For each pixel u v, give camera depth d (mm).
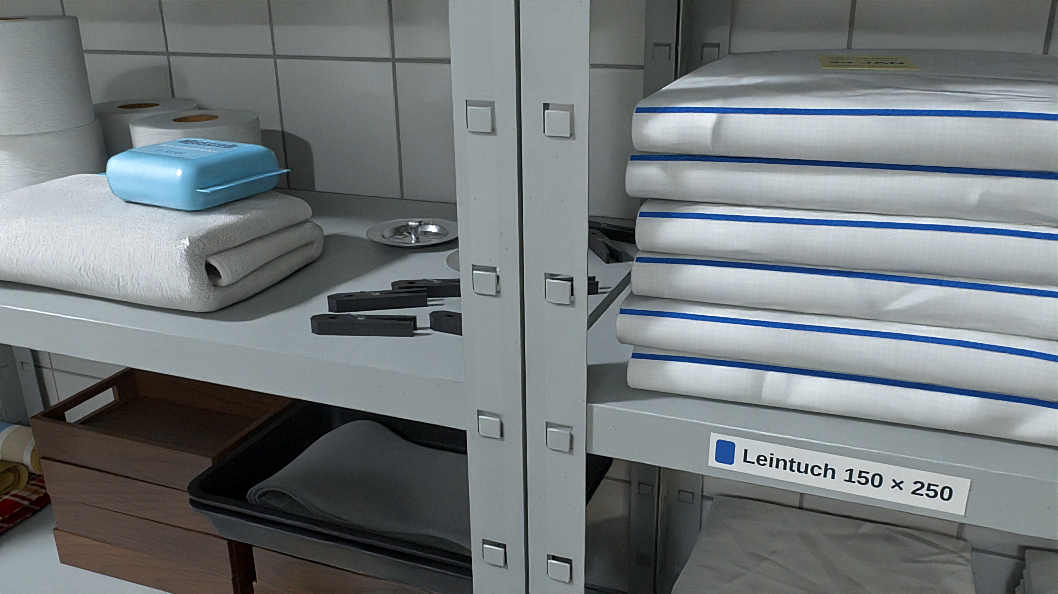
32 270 685
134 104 1004
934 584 776
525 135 476
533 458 543
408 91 952
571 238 486
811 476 481
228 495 931
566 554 557
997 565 882
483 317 523
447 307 667
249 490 902
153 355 639
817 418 497
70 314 662
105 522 1057
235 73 1026
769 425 490
